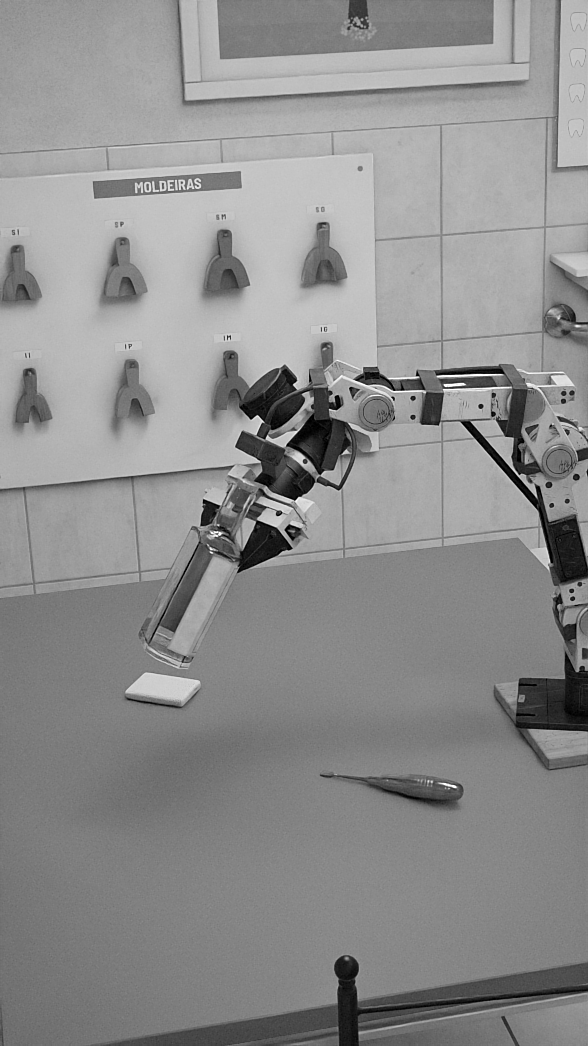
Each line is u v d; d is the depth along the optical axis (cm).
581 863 187.0
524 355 311.7
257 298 295.2
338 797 202.4
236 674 234.9
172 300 292.1
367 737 216.3
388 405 196.3
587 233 305.7
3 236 282.1
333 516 315.4
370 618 251.1
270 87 282.5
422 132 292.6
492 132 295.2
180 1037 162.5
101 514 305.5
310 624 249.9
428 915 178.7
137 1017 164.3
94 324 290.8
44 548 305.6
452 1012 170.9
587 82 295.0
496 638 243.0
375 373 199.3
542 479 202.1
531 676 231.1
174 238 288.3
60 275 286.5
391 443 312.5
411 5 283.6
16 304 286.7
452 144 294.4
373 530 318.2
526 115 296.2
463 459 316.8
